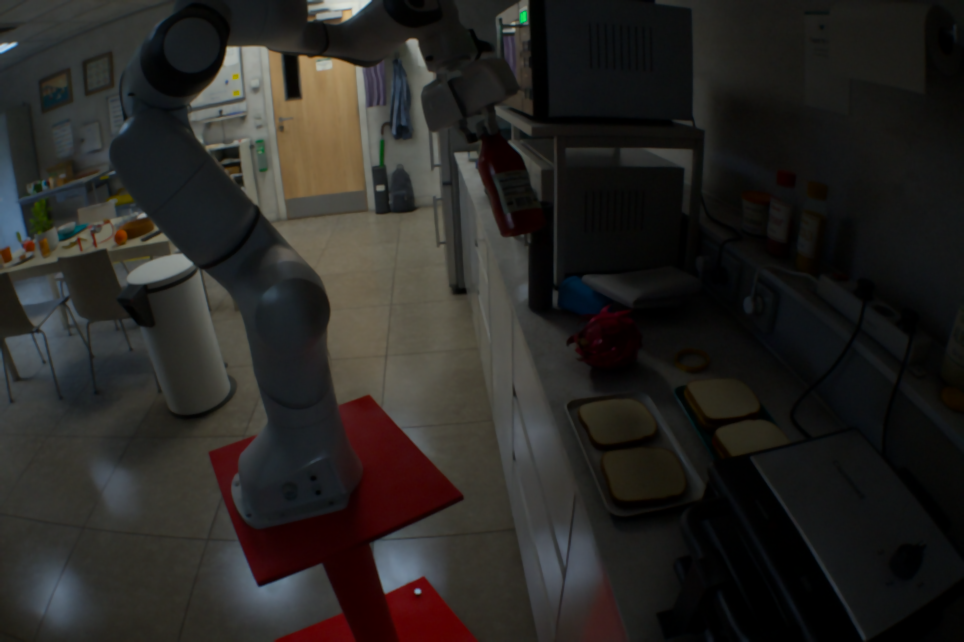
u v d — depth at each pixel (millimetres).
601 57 991
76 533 1541
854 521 402
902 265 688
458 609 1391
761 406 738
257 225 653
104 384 2516
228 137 4729
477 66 782
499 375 1687
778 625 359
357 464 834
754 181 1150
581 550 719
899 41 464
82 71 4110
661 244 1209
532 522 1190
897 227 688
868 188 750
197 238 563
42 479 1784
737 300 1021
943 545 336
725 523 480
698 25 1246
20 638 1042
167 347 2083
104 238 2507
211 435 2140
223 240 583
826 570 362
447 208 3065
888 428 576
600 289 987
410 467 854
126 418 2237
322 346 694
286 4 574
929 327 630
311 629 1304
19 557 1362
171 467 1939
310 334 608
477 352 2696
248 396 2411
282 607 1381
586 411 763
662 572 513
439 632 1308
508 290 1190
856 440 506
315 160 4948
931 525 364
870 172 736
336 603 1408
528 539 1274
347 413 992
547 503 981
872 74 543
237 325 3097
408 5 717
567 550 808
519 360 1224
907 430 534
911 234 654
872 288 664
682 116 1057
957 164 515
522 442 1273
